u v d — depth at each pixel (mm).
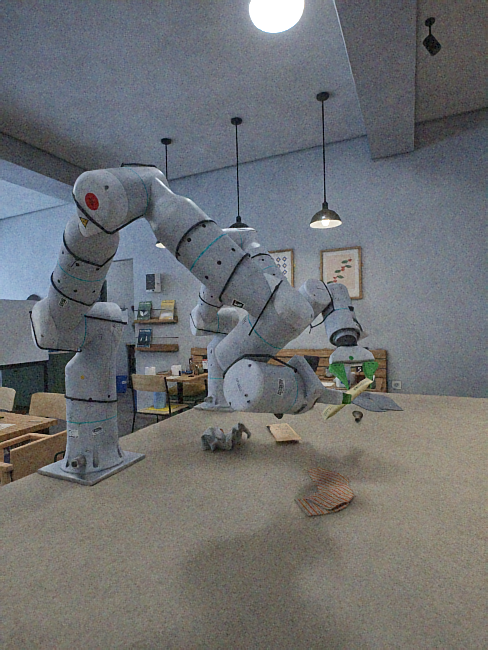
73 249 716
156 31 2299
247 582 515
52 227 5656
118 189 626
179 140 3684
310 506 717
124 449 1078
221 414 1461
